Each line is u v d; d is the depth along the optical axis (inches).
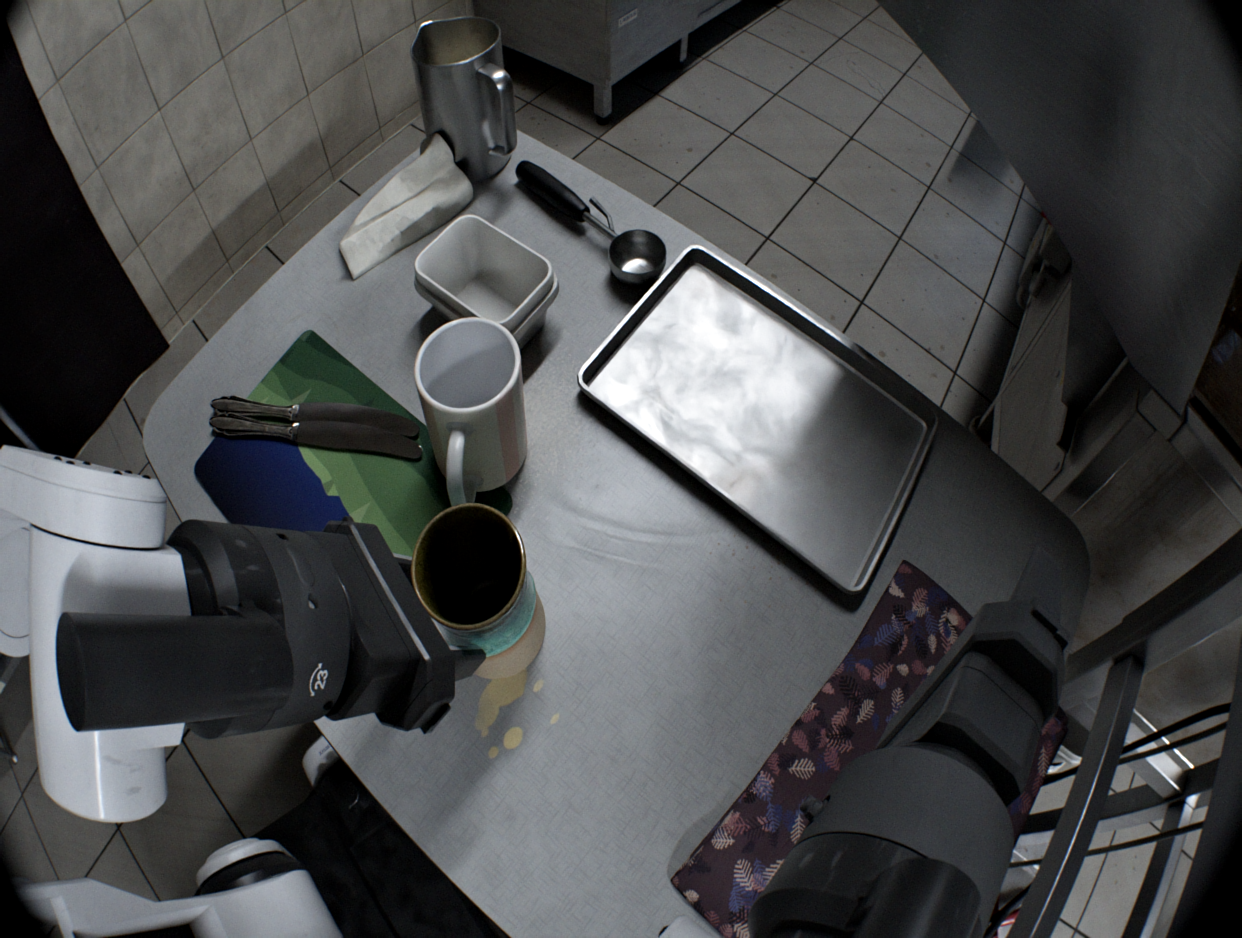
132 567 7.22
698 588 20.11
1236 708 9.85
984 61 14.52
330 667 10.64
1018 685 8.87
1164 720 22.88
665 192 69.72
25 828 35.18
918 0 14.74
